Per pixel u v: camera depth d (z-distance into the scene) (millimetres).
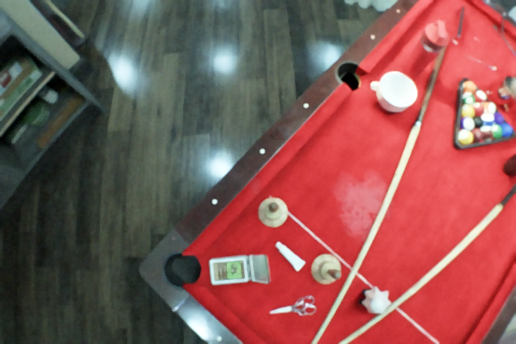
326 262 728
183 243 752
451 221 781
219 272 745
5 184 1364
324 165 837
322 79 867
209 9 1941
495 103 878
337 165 836
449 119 865
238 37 1862
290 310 733
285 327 725
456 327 698
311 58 1802
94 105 1688
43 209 1598
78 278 1486
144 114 1737
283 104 1722
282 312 737
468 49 938
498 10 953
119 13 1982
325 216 800
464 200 795
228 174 799
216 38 1866
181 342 1392
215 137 1681
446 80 903
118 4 2011
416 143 846
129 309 1440
